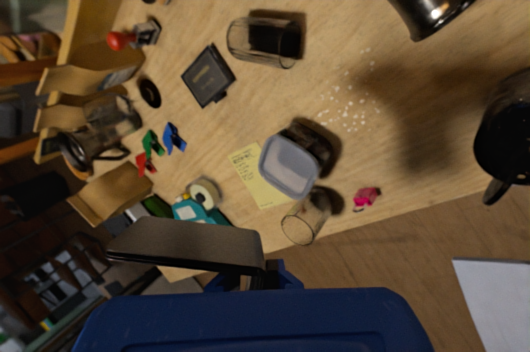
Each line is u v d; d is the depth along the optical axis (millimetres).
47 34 899
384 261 1797
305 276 2258
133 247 232
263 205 730
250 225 797
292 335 184
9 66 761
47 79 591
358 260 1902
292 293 214
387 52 434
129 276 4362
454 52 394
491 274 497
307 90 526
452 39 389
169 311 196
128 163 952
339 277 2068
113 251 222
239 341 181
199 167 793
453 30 385
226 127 671
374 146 511
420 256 1651
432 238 1562
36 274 7640
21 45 1104
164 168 881
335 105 512
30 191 3594
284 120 580
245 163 694
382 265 1819
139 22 658
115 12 670
